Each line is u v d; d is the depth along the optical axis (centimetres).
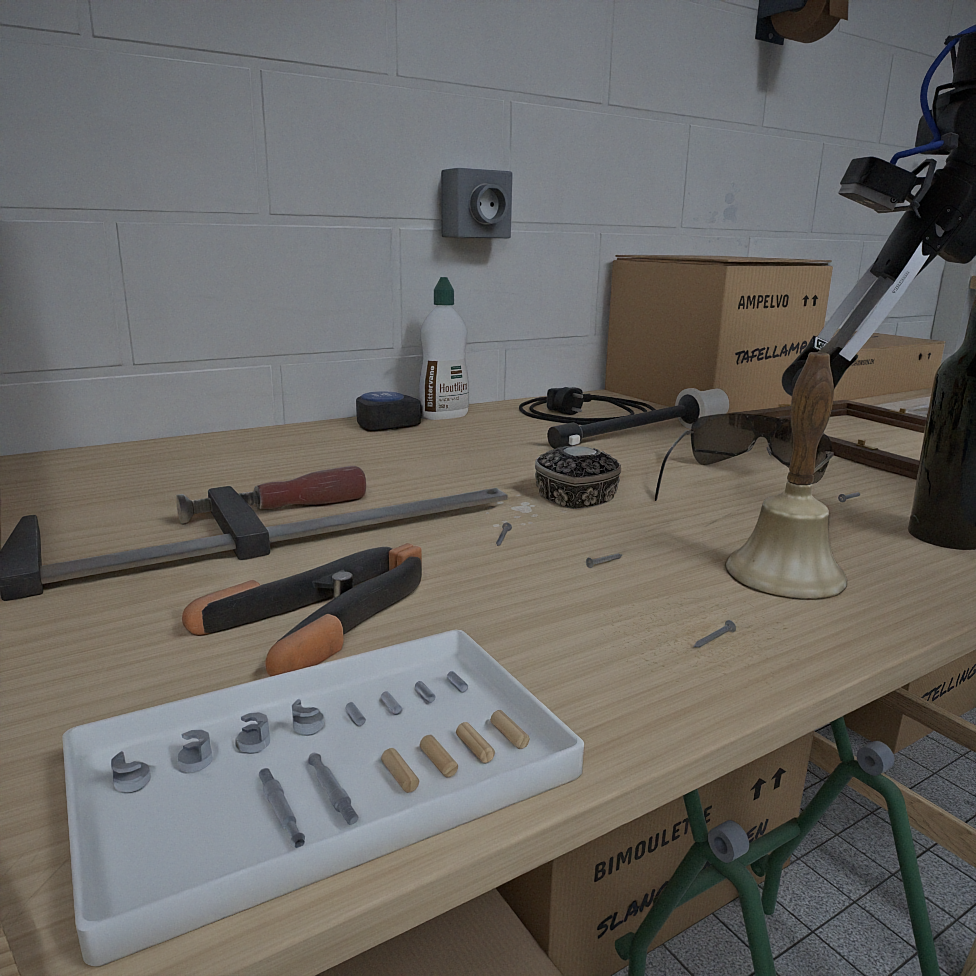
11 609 47.8
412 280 100.9
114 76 77.4
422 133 96.1
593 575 54.3
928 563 57.4
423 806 29.5
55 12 73.3
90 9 74.8
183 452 83.0
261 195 88.2
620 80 109.3
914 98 145.2
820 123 133.5
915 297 163.5
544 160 106.4
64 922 26.1
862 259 150.3
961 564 57.3
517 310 110.9
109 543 58.3
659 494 72.0
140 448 84.2
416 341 103.7
